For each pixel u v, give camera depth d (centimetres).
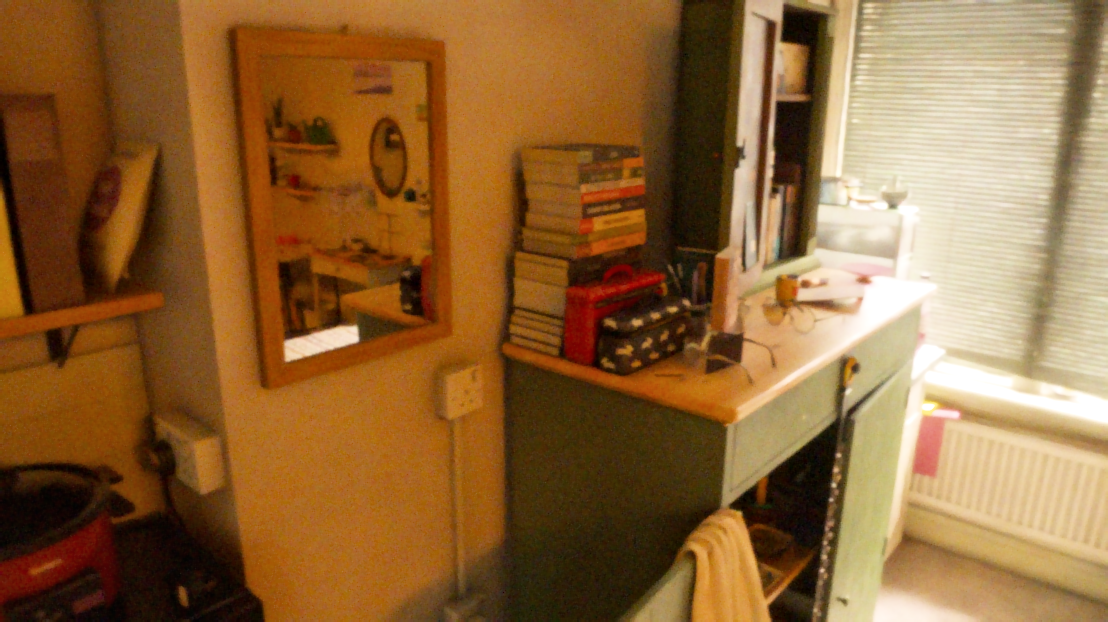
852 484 170.4
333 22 111.4
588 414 140.2
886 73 303.9
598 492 142.6
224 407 110.0
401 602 144.8
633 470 136.0
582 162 133.6
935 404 305.2
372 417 131.2
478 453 153.5
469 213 139.3
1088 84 260.2
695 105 180.0
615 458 138.1
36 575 89.3
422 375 138.1
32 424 115.8
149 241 115.4
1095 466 270.0
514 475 157.0
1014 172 281.2
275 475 118.6
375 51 115.1
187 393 117.7
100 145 116.7
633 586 141.8
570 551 150.9
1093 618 277.5
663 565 136.0
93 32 112.8
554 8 145.8
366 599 137.9
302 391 119.6
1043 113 271.2
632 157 145.9
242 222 106.8
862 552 193.2
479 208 141.0
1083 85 263.2
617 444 137.1
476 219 141.0
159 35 100.0
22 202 92.4
